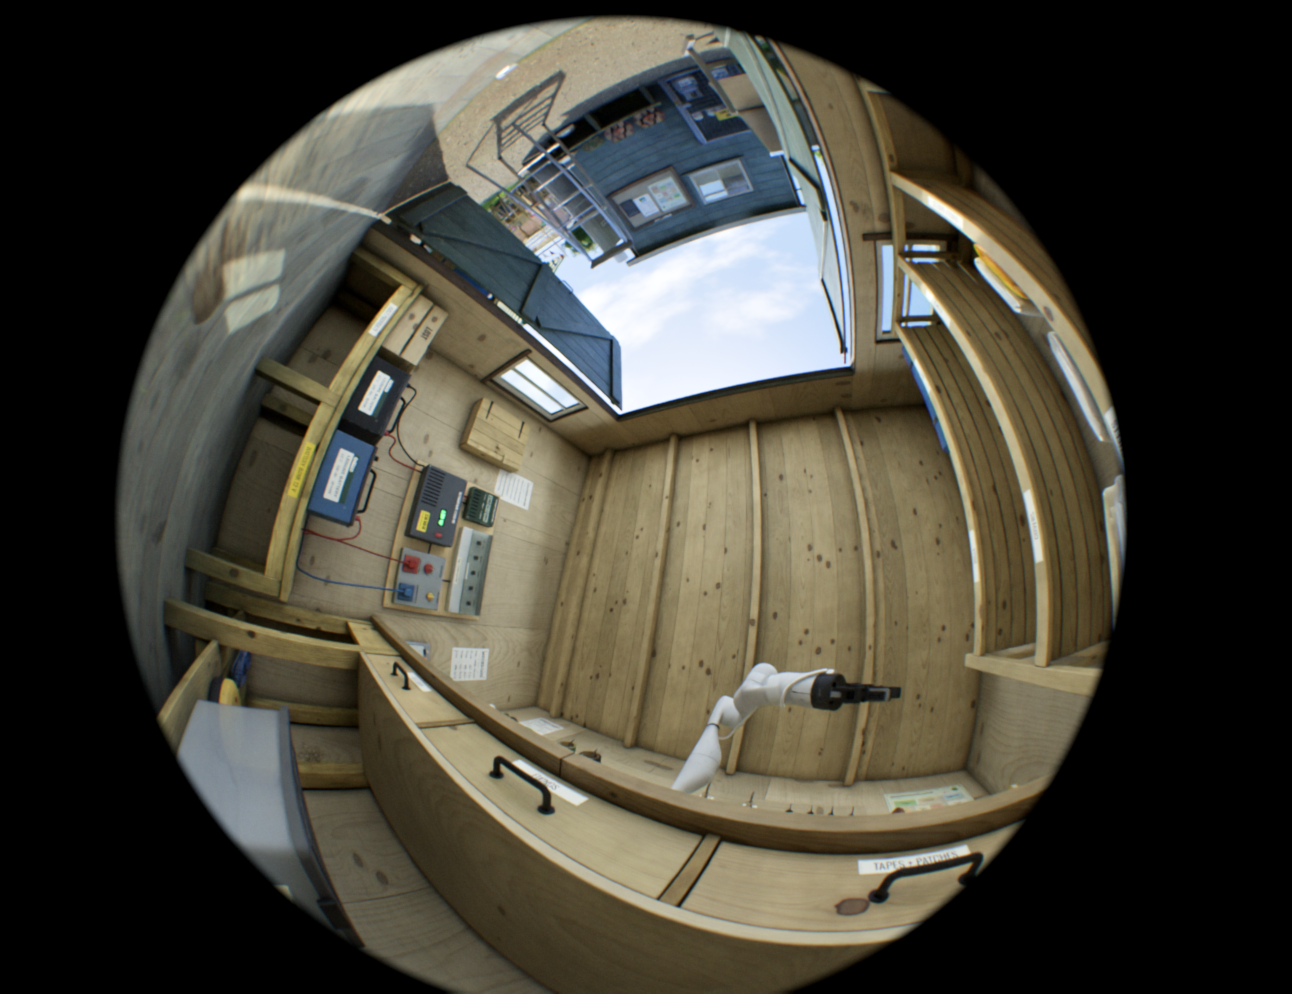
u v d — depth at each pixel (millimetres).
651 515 2096
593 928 115
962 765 459
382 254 757
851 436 1500
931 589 961
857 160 279
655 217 2686
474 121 384
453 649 1492
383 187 405
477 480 1746
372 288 925
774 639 1351
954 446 615
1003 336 294
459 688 596
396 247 747
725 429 2050
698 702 1410
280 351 583
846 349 1198
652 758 1300
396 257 799
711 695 1393
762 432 1873
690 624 1633
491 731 474
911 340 774
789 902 92
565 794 317
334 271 616
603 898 134
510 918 151
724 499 1841
